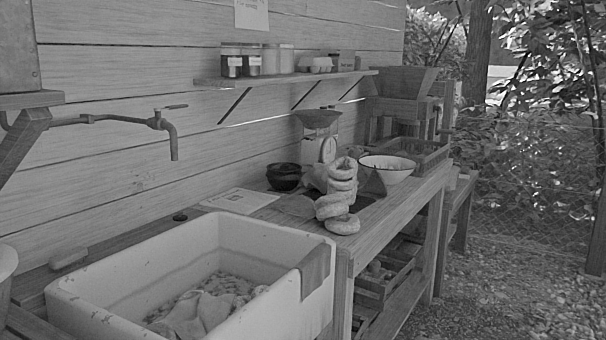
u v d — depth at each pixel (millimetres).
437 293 2599
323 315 1236
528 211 3779
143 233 1321
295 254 1314
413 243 2938
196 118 1524
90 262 1138
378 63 2916
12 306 940
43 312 1147
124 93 1260
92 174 1211
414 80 2462
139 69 1292
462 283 2801
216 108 1605
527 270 2986
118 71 1233
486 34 5070
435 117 2662
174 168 1472
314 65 1922
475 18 5067
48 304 967
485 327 2344
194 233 1355
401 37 3230
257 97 1811
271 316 982
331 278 1246
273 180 1700
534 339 2271
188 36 1438
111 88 1222
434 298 2617
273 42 1853
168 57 1379
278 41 1883
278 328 1019
